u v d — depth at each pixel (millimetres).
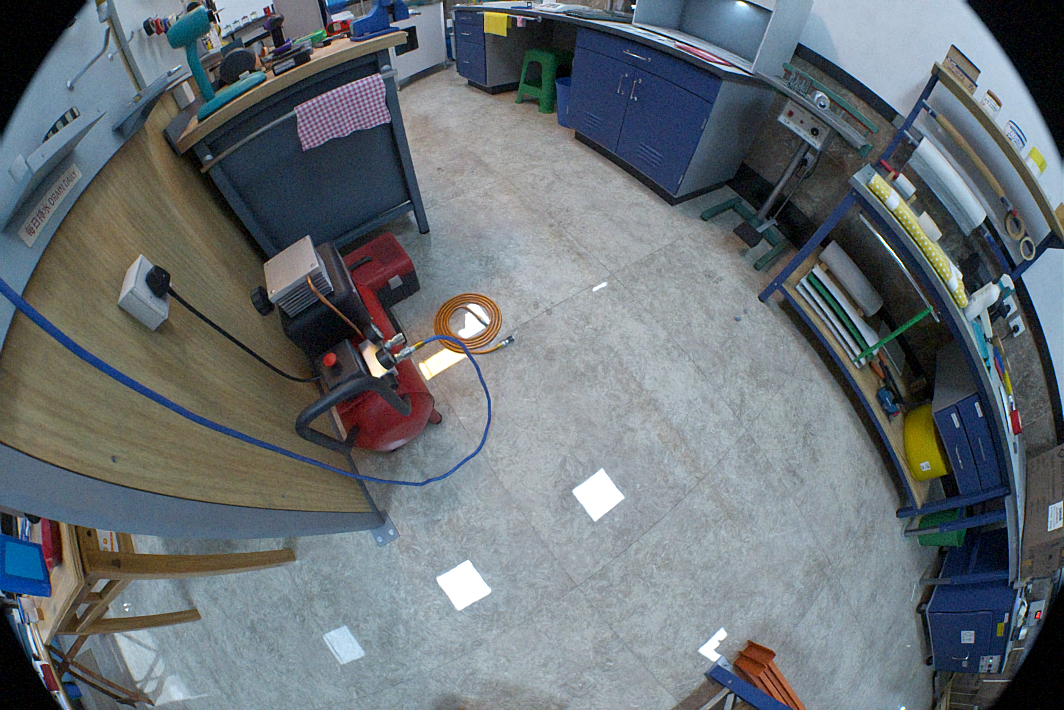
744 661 637
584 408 1029
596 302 1193
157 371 270
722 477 942
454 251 1276
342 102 605
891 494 869
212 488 298
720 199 1553
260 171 670
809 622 690
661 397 1051
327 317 597
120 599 461
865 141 583
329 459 765
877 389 913
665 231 1383
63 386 90
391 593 776
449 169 1530
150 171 283
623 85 1124
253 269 815
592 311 1176
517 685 672
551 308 1175
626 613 773
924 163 432
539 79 1886
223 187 591
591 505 909
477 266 1245
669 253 1323
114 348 186
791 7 420
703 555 840
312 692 578
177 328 348
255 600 694
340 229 1065
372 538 840
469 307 1166
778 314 1229
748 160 1394
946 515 589
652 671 684
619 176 1552
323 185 872
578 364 1089
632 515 897
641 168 1402
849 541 808
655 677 673
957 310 391
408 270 1064
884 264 965
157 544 679
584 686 671
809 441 990
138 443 192
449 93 2063
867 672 486
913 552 717
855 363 948
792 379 1098
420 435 976
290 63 452
